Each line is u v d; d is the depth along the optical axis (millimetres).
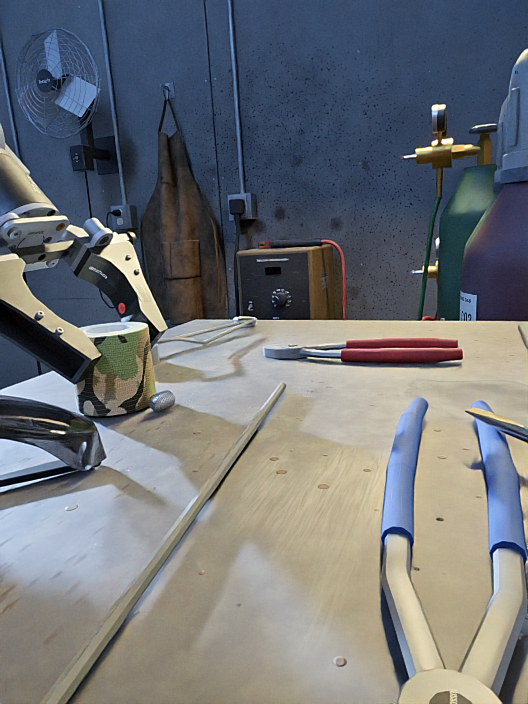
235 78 1991
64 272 2568
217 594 151
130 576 161
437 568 156
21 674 127
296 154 1998
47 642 136
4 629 142
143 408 323
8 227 296
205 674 123
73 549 177
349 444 250
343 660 125
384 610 140
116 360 301
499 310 612
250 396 333
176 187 2186
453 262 1091
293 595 148
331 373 375
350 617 139
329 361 409
